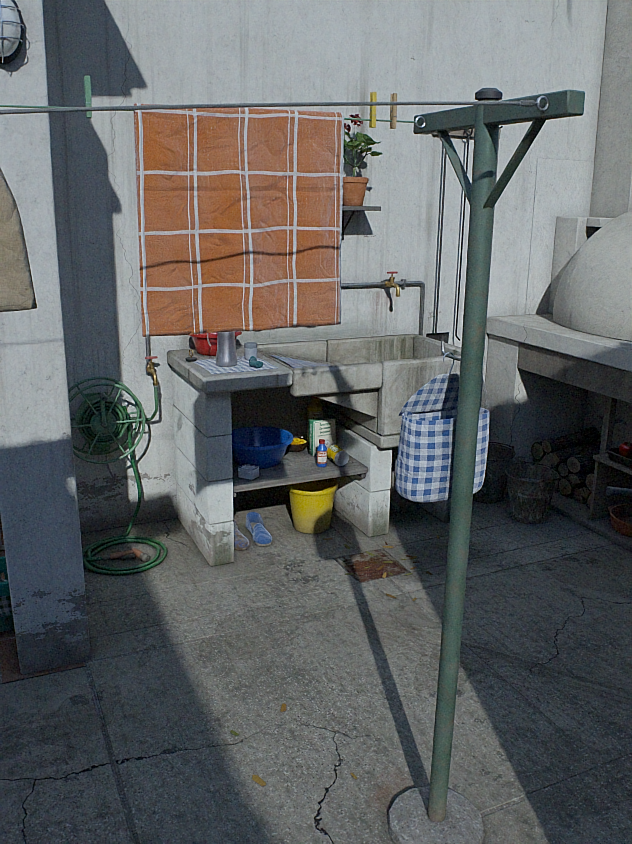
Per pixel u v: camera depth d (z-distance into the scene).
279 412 3.970
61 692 2.480
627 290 3.615
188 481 3.571
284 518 3.894
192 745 2.248
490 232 1.521
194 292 1.521
